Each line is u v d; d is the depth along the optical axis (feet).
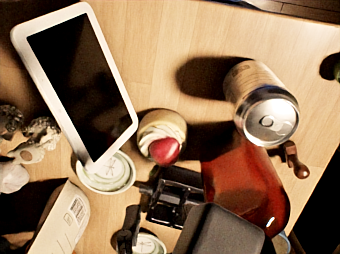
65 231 1.392
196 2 1.138
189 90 1.318
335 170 4.299
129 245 0.672
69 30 1.015
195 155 1.496
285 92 0.924
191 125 1.408
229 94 1.100
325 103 1.321
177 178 1.486
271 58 1.231
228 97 1.109
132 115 1.304
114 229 1.798
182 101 1.347
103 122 1.145
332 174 4.337
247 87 0.988
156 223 1.619
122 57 1.257
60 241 1.344
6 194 1.674
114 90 1.205
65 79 0.995
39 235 1.252
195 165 1.528
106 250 1.900
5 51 1.269
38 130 1.312
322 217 4.775
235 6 1.149
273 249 0.845
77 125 1.034
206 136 1.436
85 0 1.151
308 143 1.429
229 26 1.175
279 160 1.487
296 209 1.647
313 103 1.324
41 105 1.392
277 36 1.186
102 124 1.140
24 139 1.494
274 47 1.208
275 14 1.151
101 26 1.197
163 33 1.199
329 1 3.192
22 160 1.206
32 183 1.641
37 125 1.320
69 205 1.476
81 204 1.556
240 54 1.228
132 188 1.627
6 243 1.860
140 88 1.324
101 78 1.142
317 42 1.191
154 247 1.819
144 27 1.191
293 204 1.629
